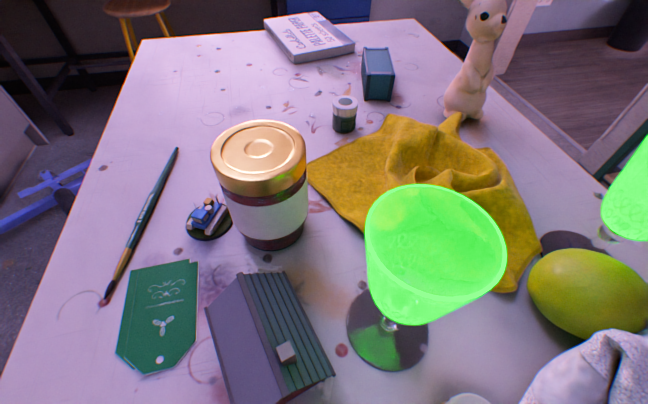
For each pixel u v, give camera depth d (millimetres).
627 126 1456
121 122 432
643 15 2450
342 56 571
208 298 263
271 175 214
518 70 2418
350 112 389
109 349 236
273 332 192
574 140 1836
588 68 2443
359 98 475
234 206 241
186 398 215
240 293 207
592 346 185
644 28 2494
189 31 2101
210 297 263
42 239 1363
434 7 2325
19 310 1153
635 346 174
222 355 201
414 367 228
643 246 299
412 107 459
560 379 189
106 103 2091
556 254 238
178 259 288
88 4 1876
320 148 395
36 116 1988
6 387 219
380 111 452
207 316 219
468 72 382
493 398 216
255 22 2145
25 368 227
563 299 215
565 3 2523
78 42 2013
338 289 269
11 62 1504
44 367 228
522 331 246
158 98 474
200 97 476
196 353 234
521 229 294
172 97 476
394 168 328
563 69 2431
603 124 1944
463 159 337
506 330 246
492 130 422
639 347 174
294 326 207
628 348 174
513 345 239
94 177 360
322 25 623
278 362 176
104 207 329
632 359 171
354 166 369
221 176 218
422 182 319
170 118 439
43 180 1439
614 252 294
